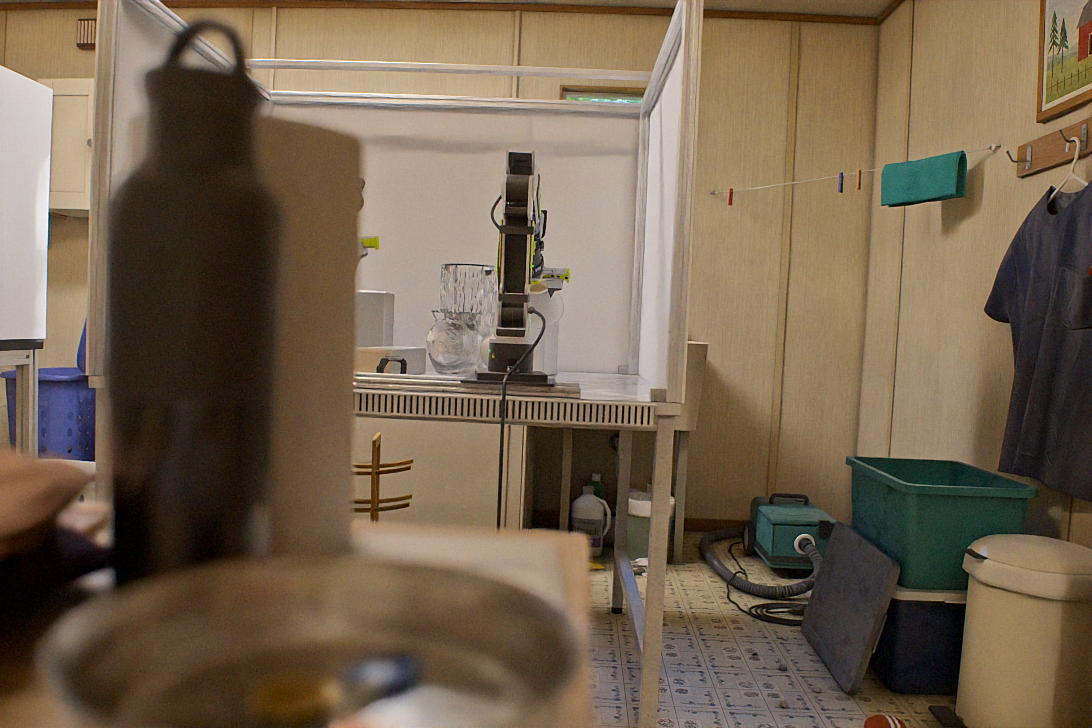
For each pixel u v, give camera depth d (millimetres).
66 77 3647
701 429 3599
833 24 3481
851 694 2001
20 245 2279
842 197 3519
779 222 3537
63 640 217
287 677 258
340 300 426
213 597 279
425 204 2518
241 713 240
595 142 2498
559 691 201
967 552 1789
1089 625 1649
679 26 1750
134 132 398
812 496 3592
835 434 3573
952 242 2708
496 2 3522
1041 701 1659
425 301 2534
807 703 1946
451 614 297
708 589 2806
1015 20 2317
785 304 3548
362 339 2229
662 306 1969
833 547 2387
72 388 3302
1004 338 2339
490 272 2267
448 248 2524
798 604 2658
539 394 1618
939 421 2751
